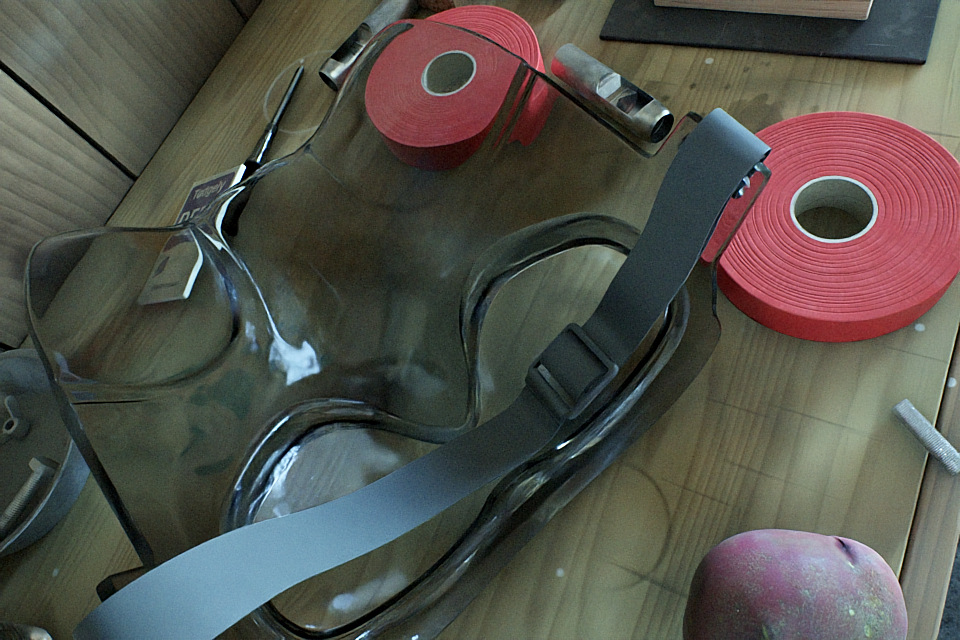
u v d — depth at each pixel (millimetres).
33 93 482
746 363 355
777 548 257
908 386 329
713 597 253
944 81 393
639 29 471
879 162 353
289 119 540
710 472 337
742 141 261
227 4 595
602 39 483
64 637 398
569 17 501
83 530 427
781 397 343
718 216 264
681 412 354
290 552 230
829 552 257
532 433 316
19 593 420
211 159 546
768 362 352
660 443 350
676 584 320
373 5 573
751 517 323
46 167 499
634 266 285
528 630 329
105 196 545
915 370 331
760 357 355
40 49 474
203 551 210
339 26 573
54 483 402
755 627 241
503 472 304
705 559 273
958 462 299
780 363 350
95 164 531
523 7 520
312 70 558
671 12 470
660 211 274
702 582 262
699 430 347
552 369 305
